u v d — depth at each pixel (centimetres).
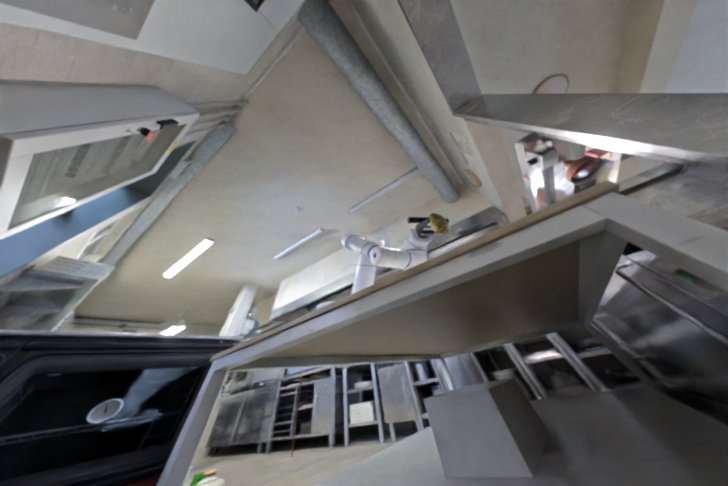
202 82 105.7
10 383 53.7
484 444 53.7
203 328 555.1
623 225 25.8
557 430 72.6
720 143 42.0
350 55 138.8
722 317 43.4
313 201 274.3
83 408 81.1
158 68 75.3
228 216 272.2
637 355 130.1
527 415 68.1
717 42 196.1
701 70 215.1
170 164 182.5
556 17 163.4
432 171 226.9
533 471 47.9
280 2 74.0
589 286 58.2
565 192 117.4
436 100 142.4
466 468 53.0
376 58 166.3
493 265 34.0
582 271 53.0
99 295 370.6
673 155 47.5
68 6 31.3
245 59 88.7
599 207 28.6
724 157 40.5
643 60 181.6
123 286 360.2
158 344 76.2
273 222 293.6
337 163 235.4
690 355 67.5
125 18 38.8
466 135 144.7
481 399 59.5
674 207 46.2
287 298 372.0
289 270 403.1
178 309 461.6
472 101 127.8
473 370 187.1
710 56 205.3
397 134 189.1
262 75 159.7
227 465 228.7
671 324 62.8
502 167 165.7
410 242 82.9
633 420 68.2
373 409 218.5
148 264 324.0
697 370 71.4
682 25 162.6
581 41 178.7
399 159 243.8
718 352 53.7
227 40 68.3
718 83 229.7
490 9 153.9
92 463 53.7
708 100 48.5
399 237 294.0
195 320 524.4
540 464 51.6
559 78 195.3
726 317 42.5
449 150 214.8
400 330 80.0
